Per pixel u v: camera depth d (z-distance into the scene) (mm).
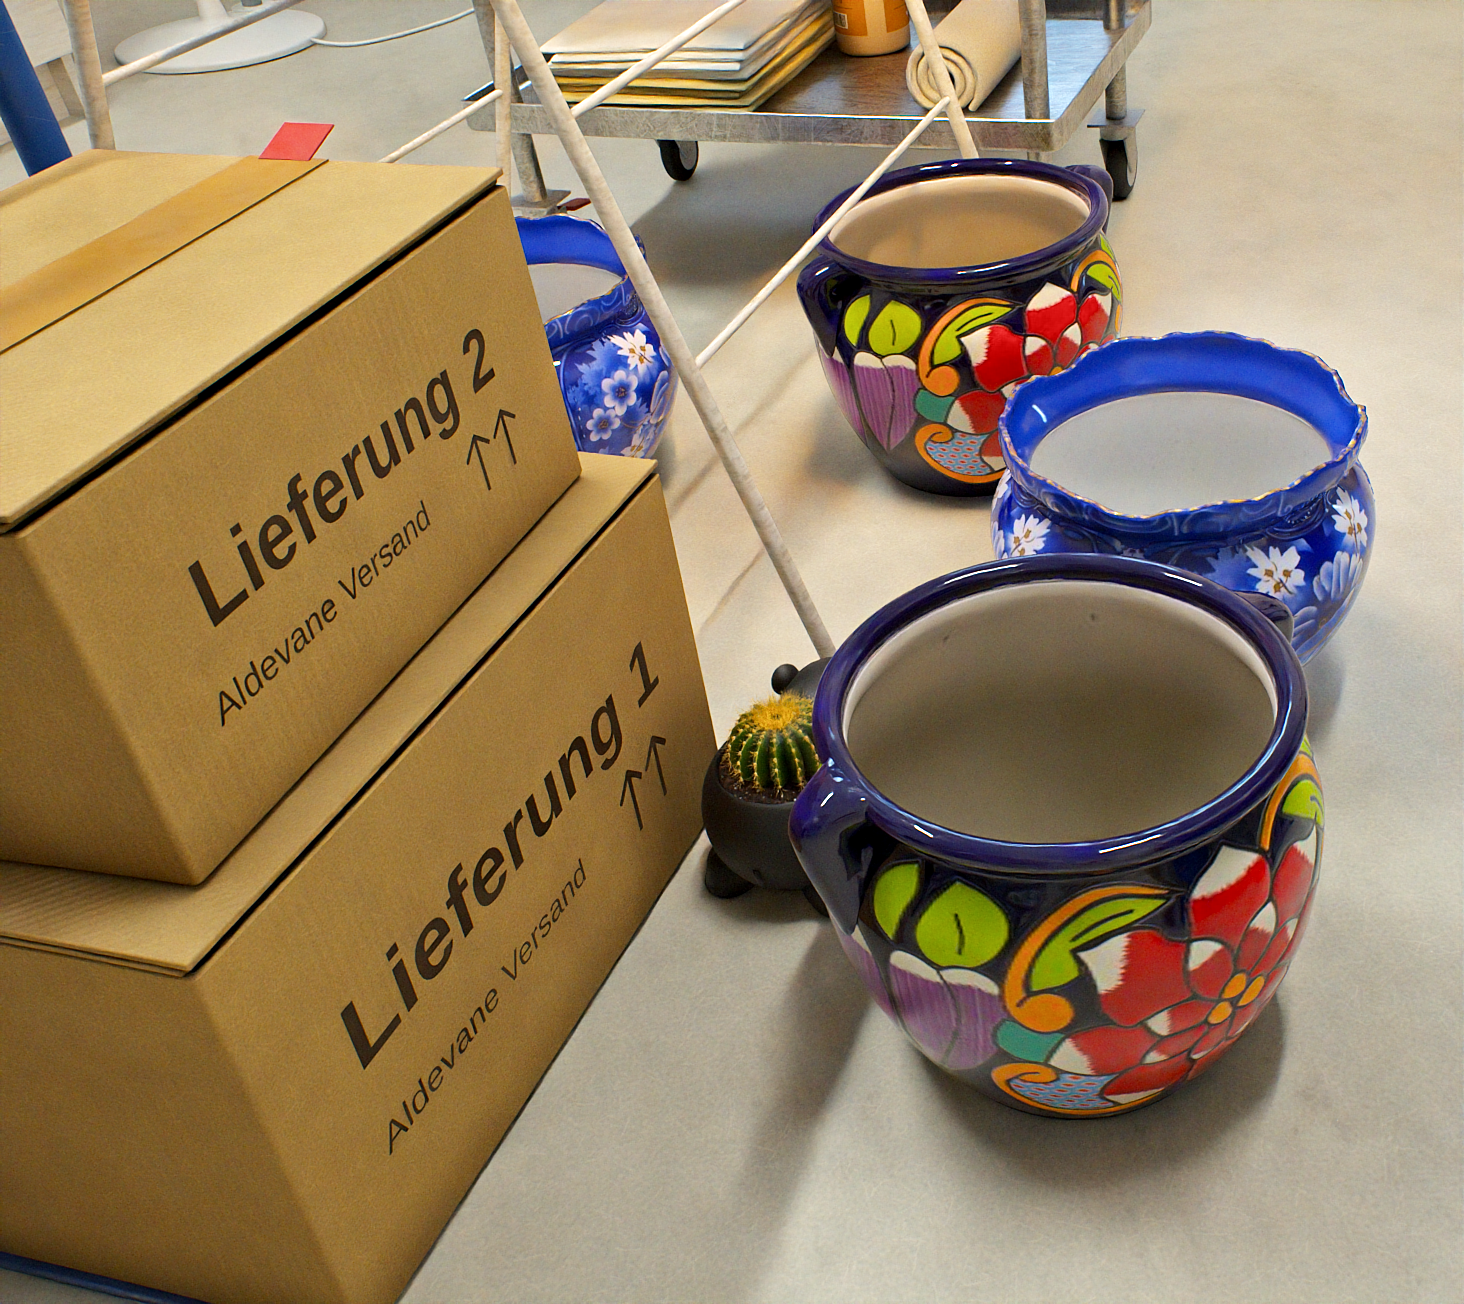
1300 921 798
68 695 627
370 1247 787
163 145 2378
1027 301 1269
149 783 648
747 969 973
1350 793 1052
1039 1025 754
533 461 888
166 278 747
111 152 900
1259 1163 835
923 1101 883
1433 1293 773
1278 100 2155
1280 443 1158
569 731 895
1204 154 2022
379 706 775
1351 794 1051
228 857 697
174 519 647
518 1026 884
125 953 657
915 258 1493
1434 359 1528
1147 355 1140
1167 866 732
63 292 737
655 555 964
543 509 903
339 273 737
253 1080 693
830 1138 870
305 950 712
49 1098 748
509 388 860
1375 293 1655
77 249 780
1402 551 1273
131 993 673
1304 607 994
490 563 857
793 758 960
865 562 1329
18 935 672
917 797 962
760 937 993
